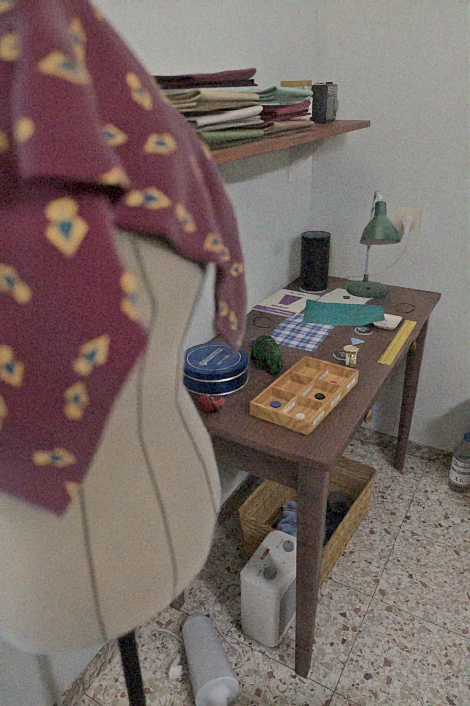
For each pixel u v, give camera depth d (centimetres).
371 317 168.0
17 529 54.1
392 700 137.9
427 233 188.2
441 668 145.0
